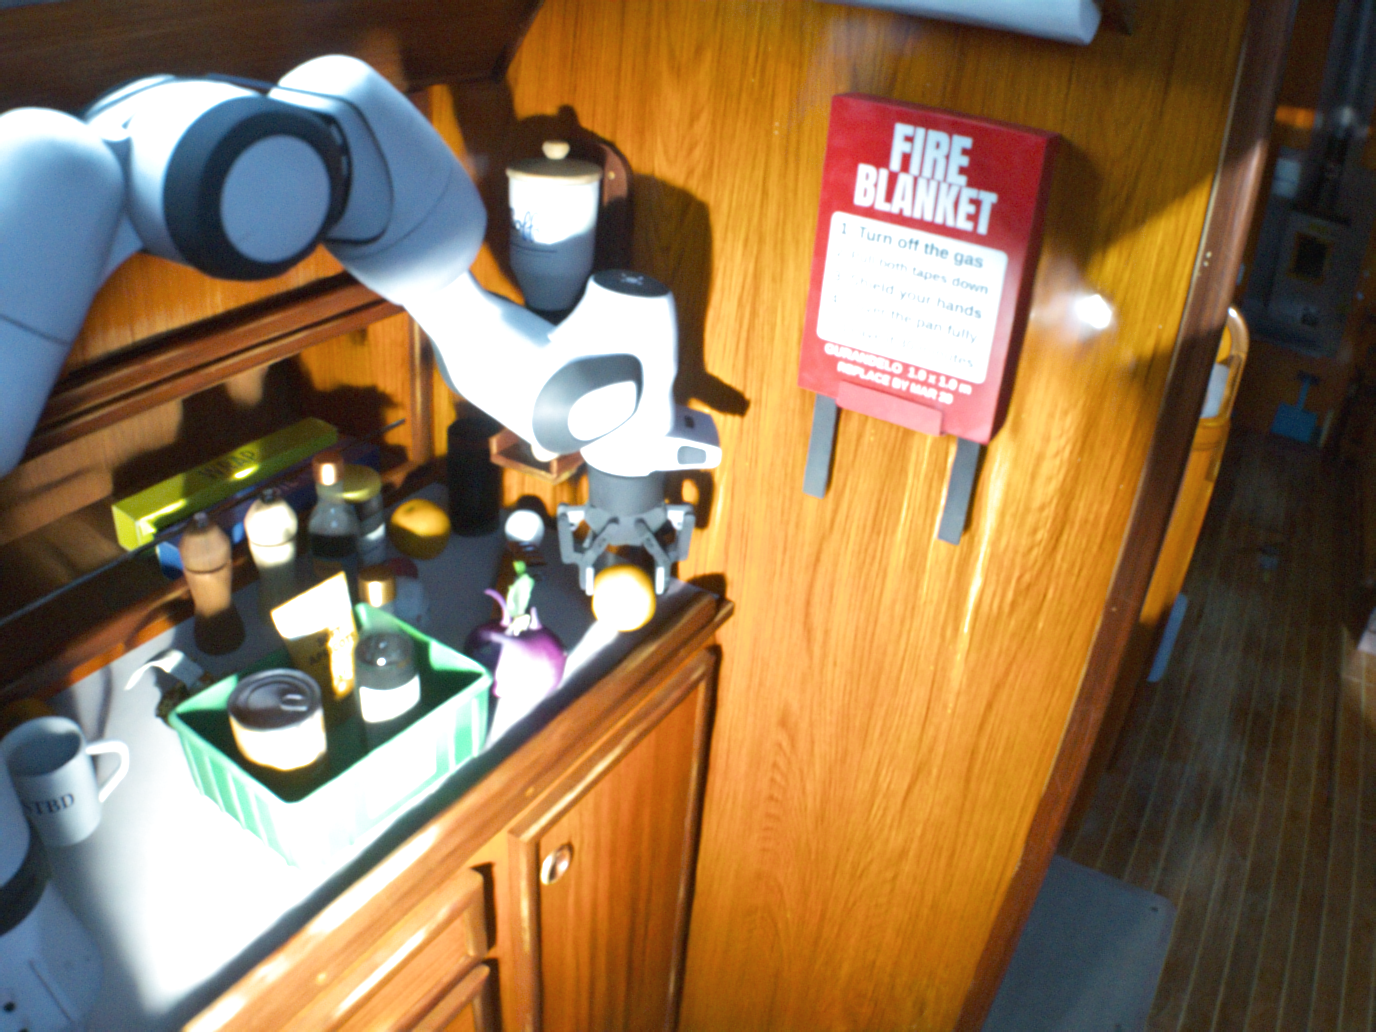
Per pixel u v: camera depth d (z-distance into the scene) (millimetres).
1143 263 869
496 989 1041
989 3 749
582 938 1161
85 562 1141
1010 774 1126
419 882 821
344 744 955
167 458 1345
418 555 1218
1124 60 814
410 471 1336
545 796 1008
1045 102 860
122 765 823
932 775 1179
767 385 1103
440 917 868
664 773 1221
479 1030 994
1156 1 782
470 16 1013
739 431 1141
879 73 923
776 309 1065
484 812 880
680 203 1075
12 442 531
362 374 1410
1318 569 3272
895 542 1095
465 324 936
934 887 1239
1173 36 786
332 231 683
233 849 831
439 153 701
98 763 891
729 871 1407
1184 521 1847
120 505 1158
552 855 1026
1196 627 2918
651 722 1126
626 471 1016
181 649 1050
